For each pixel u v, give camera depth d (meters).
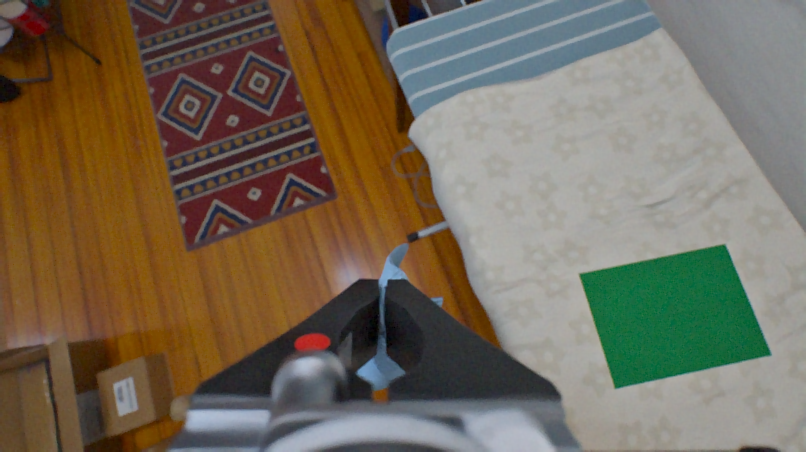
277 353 0.099
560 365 0.385
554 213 0.427
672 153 0.442
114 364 1.248
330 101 1.476
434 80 0.474
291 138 1.433
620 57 0.474
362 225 1.352
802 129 0.432
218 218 1.360
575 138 0.449
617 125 0.452
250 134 1.440
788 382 0.380
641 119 0.453
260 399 0.082
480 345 0.106
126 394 1.122
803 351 0.387
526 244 0.418
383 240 1.337
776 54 0.431
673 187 0.432
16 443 1.109
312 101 1.477
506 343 0.411
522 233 0.422
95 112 1.479
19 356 1.072
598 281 0.407
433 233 1.341
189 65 1.519
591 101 0.460
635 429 0.372
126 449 1.186
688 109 0.455
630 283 0.406
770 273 0.407
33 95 1.502
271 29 1.555
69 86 1.510
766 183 0.430
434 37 0.489
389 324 0.140
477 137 0.451
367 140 1.433
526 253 0.416
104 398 1.121
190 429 0.075
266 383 0.086
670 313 0.398
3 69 1.534
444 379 0.090
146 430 1.198
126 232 1.358
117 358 1.253
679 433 0.370
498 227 0.422
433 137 0.454
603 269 0.410
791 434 0.368
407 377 0.091
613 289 0.405
